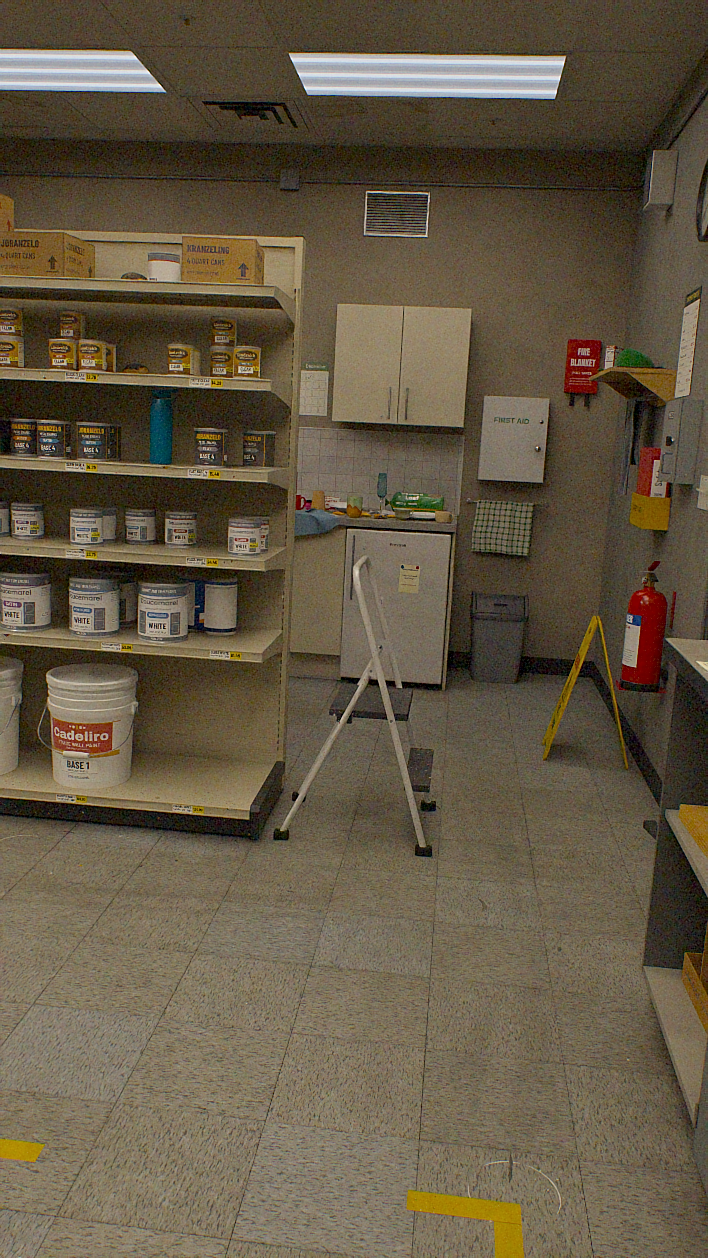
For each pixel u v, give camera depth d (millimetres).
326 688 5422
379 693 3533
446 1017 2404
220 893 2982
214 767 3714
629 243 5527
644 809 3851
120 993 2435
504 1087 2154
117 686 3391
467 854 3351
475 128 5193
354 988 2509
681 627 3733
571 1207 1826
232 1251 1690
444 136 5349
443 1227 1764
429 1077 2175
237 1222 1752
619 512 5382
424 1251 1710
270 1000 2438
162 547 3443
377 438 5862
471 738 4650
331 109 5000
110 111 5219
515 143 5417
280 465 3603
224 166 5692
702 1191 1881
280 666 3715
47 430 3265
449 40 4057
